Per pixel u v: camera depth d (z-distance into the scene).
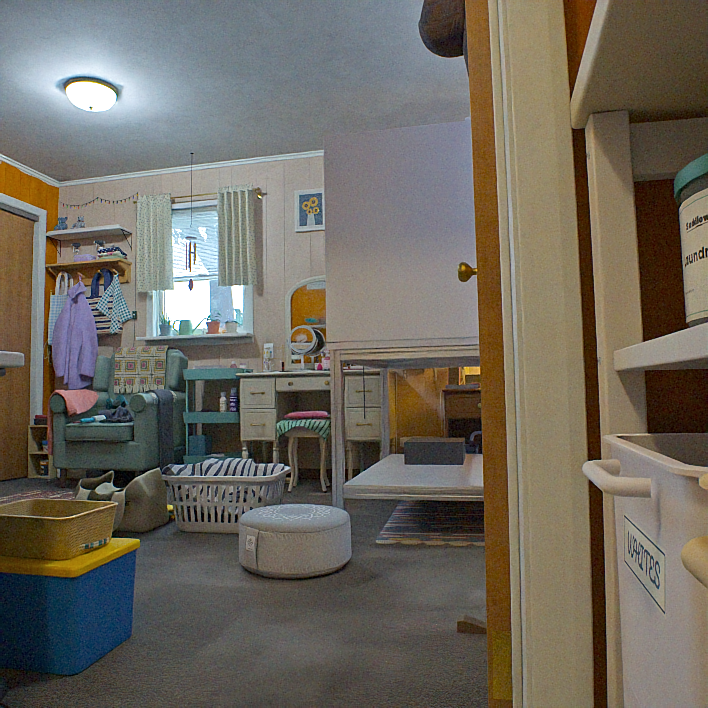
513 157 0.614
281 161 4.483
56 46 2.958
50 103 3.551
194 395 4.386
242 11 2.739
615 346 0.531
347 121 3.925
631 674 0.449
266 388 3.937
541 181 0.596
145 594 1.833
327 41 3.002
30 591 1.300
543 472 0.580
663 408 0.568
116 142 4.154
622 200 0.537
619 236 0.536
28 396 4.542
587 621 0.560
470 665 1.320
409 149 2.483
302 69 3.266
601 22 0.415
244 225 4.419
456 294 2.403
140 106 3.638
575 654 0.559
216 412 4.116
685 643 0.311
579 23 0.607
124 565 1.471
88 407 4.151
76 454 3.926
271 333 4.415
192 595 1.823
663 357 0.373
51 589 1.289
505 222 0.722
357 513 3.037
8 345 4.363
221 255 4.431
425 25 1.369
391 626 1.558
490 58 0.816
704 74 0.478
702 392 0.561
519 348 0.602
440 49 1.389
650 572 0.378
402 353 2.463
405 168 2.482
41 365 4.652
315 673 1.298
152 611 1.686
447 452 3.064
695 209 0.425
